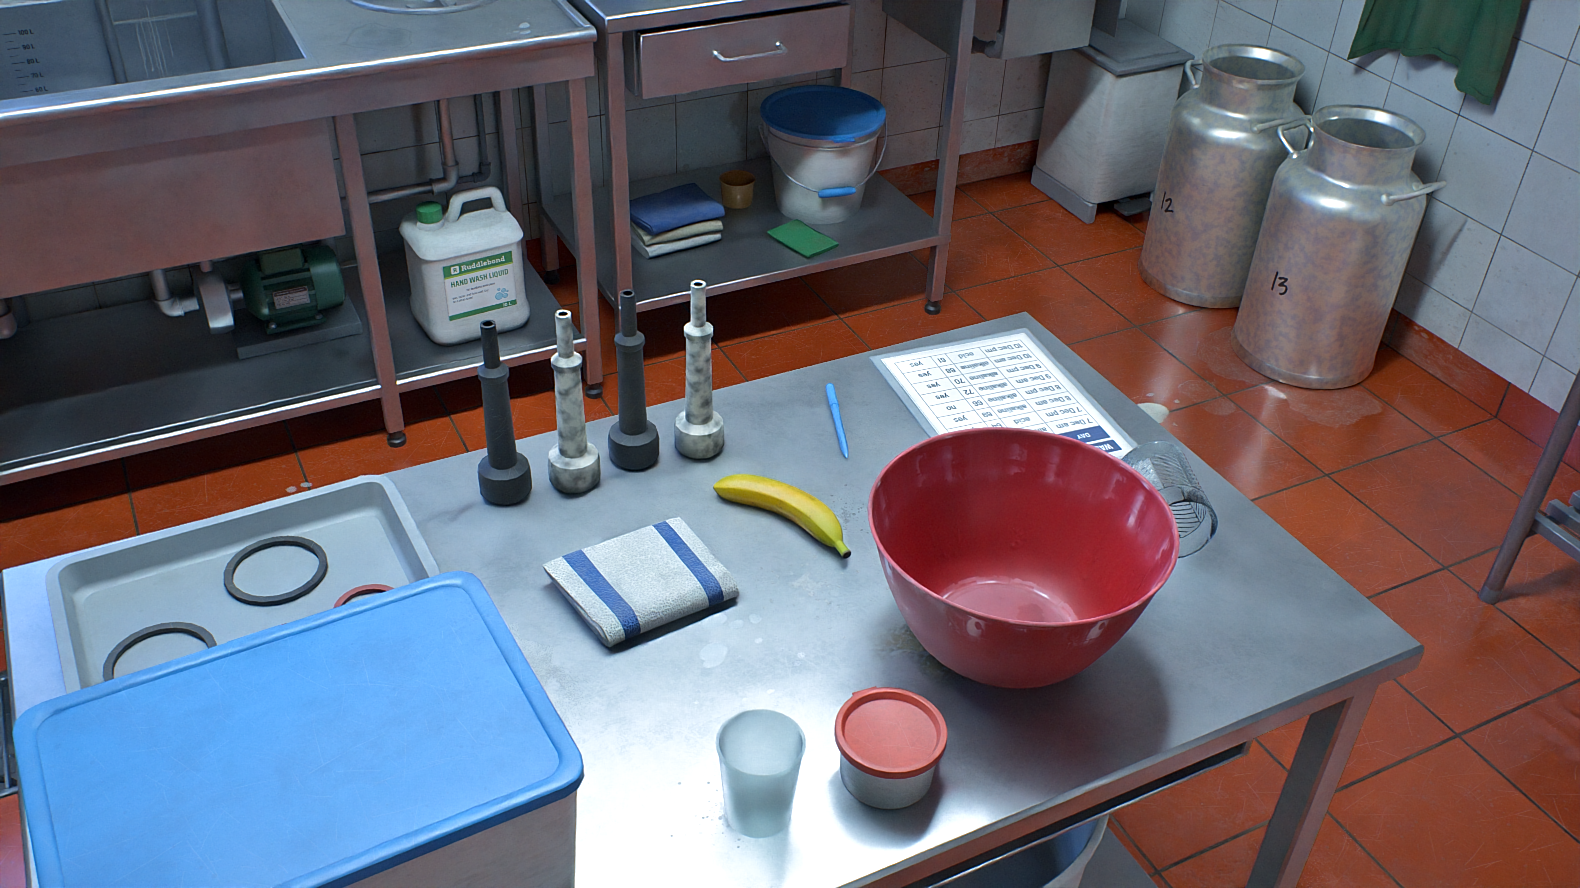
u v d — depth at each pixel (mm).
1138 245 3850
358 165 2625
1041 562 1435
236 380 2910
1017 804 1220
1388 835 2275
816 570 1453
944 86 3881
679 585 1386
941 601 1203
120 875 948
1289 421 3201
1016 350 1794
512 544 1470
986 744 1273
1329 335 3217
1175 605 1430
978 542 1442
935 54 3808
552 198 3442
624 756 1247
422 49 2542
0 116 2271
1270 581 1464
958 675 1340
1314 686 1345
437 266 2911
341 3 2757
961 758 1259
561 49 2668
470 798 1009
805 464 1597
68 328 3045
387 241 3379
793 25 2859
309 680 1095
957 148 3259
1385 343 3477
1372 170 3030
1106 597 1377
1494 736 2454
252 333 2999
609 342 3368
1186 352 3421
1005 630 1198
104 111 2340
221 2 2819
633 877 1146
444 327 2997
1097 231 3907
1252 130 3319
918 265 3719
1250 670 1359
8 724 2489
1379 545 2859
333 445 3007
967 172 4091
